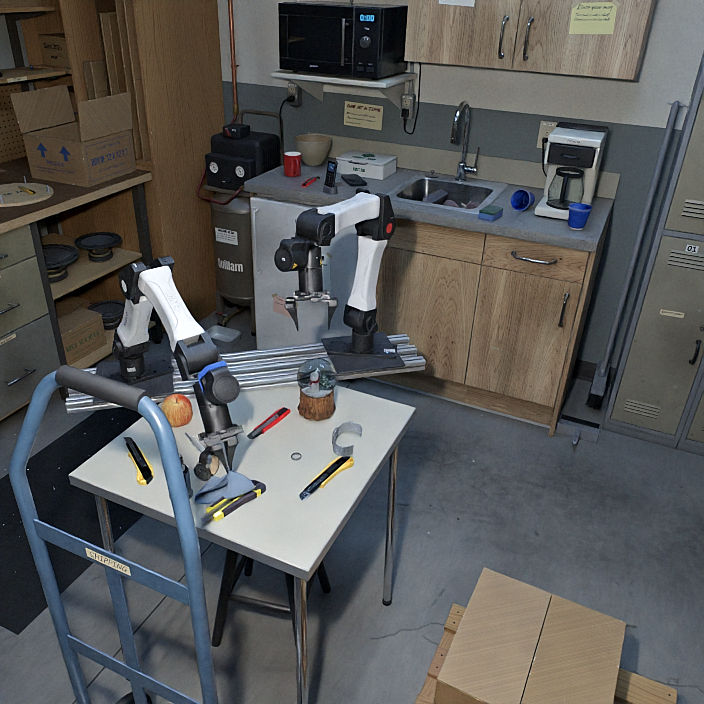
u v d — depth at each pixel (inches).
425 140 120.64
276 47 124.96
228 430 51.32
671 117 95.10
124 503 55.10
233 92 130.85
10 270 97.69
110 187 110.88
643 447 110.03
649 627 79.38
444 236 103.67
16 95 107.87
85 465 57.98
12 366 102.18
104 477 56.70
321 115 127.21
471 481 101.36
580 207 97.29
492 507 96.53
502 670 59.47
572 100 107.24
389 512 73.09
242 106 133.70
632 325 103.34
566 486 101.01
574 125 100.18
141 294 56.43
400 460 105.24
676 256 95.93
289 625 78.15
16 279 99.04
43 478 98.95
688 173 90.61
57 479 98.90
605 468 105.01
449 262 105.29
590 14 90.72
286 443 61.50
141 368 66.85
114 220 130.06
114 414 113.59
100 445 106.11
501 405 116.07
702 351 100.51
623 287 109.04
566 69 95.01
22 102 109.07
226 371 49.81
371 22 100.94
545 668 59.77
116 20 113.31
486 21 96.70
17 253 98.10
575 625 63.84
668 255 96.45
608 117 106.10
